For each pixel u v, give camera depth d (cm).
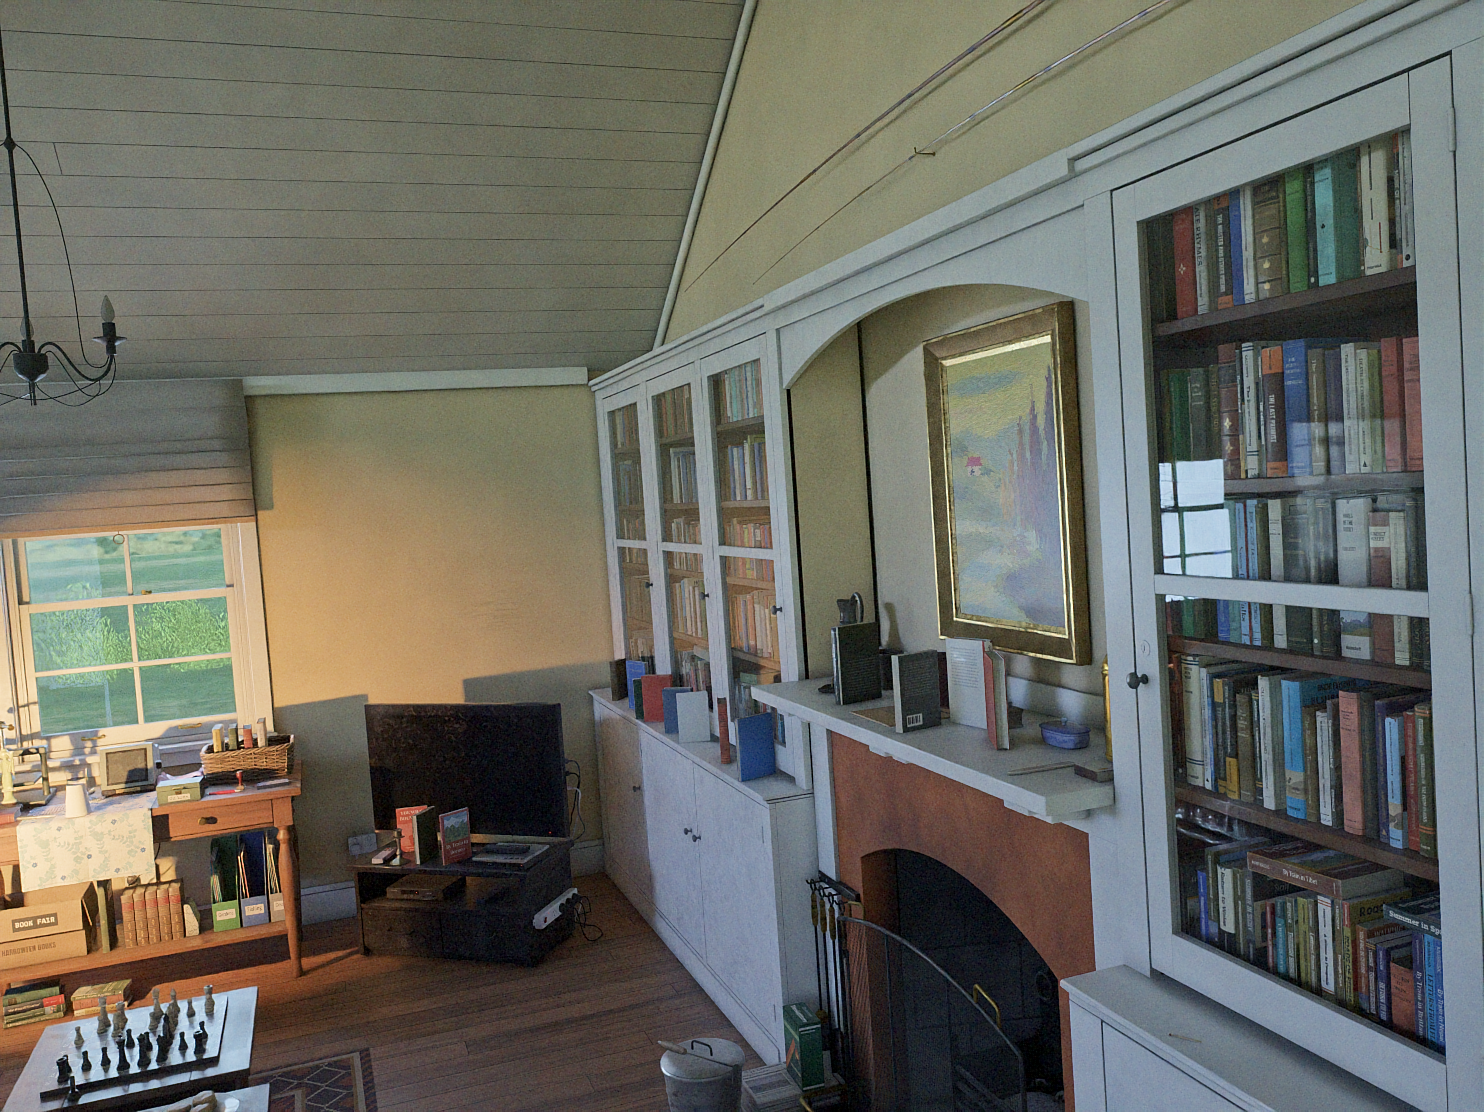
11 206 410.5
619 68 425.8
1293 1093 167.0
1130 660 205.7
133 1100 289.1
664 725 448.8
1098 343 206.8
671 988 428.5
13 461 471.7
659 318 542.1
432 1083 369.6
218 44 380.6
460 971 457.6
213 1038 312.7
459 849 470.3
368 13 384.6
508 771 475.6
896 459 340.2
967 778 232.1
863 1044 336.9
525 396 550.8
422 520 536.4
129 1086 292.3
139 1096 289.5
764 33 410.4
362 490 527.2
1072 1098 240.4
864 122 346.1
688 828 429.7
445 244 473.7
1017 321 271.2
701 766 408.3
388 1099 361.4
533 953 456.2
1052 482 267.5
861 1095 330.4
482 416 544.3
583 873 564.3
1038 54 265.2
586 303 522.0
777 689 336.9
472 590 544.8
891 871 332.1
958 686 273.1
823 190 376.1
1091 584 259.5
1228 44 212.5
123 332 469.8
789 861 350.9
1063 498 261.9
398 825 486.5
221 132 407.1
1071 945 236.3
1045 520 271.2
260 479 512.7
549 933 469.3
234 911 464.7
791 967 351.9
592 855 565.6
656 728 459.7
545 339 534.6
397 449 531.9
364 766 530.4
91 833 430.6
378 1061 387.0
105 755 462.7
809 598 350.4
